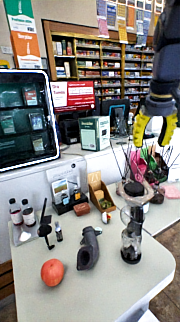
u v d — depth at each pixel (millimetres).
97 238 742
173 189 1053
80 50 2479
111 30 2604
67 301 515
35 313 493
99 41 2570
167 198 986
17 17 749
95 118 1062
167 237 1618
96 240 680
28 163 952
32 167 953
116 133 1591
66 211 931
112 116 1599
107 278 571
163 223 797
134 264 610
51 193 951
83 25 2363
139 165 1196
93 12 2374
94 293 530
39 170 941
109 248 687
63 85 1235
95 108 1421
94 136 1098
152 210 895
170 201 958
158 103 260
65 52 2394
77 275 590
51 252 691
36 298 530
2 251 986
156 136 1444
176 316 1040
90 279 573
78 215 894
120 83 3020
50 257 668
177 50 211
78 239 745
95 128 1069
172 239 1591
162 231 794
